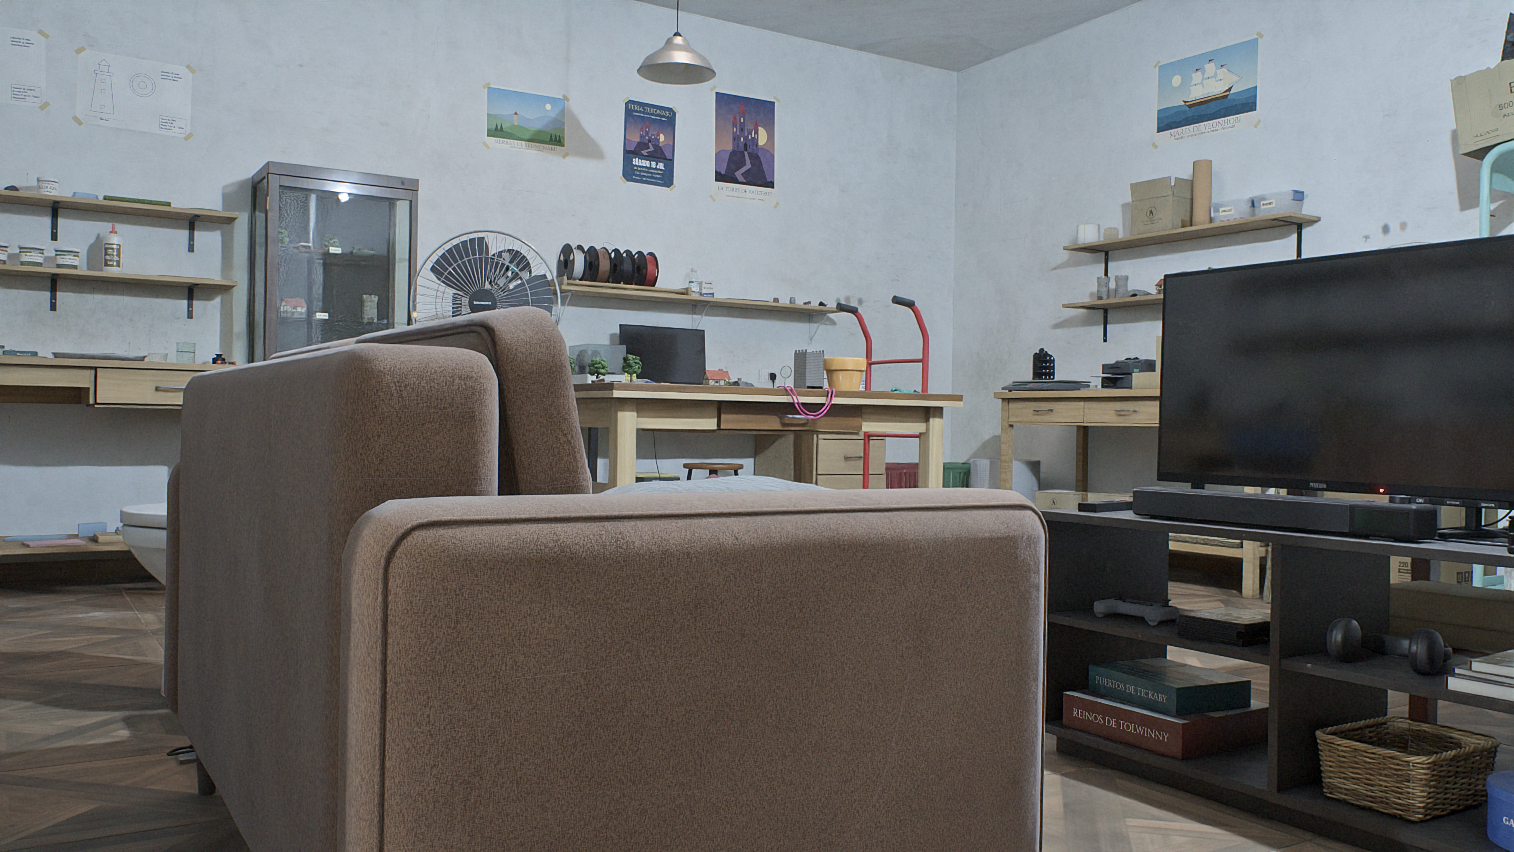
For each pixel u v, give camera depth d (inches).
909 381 281.06
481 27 225.70
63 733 98.79
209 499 66.85
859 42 266.76
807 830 46.96
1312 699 82.63
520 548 40.85
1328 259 87.21
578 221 236.50
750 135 257.13
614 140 240.42
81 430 191.68
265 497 53.45
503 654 40.34
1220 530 84.12
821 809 47.30
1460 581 176.10
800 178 264.22
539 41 231.82
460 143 223.80
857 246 272.65
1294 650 81.50
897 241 278.73
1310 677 82.49
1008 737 52.60
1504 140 165.61
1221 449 94.18
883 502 49.99
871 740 48.71
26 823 77.07
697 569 44.23
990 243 277.28
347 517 42.77
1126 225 243.89
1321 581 83.04
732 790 45.34
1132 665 98.24
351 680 39.62
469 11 224.45
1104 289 240.51
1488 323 77.64
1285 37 214.23
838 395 149.14
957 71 286.91
